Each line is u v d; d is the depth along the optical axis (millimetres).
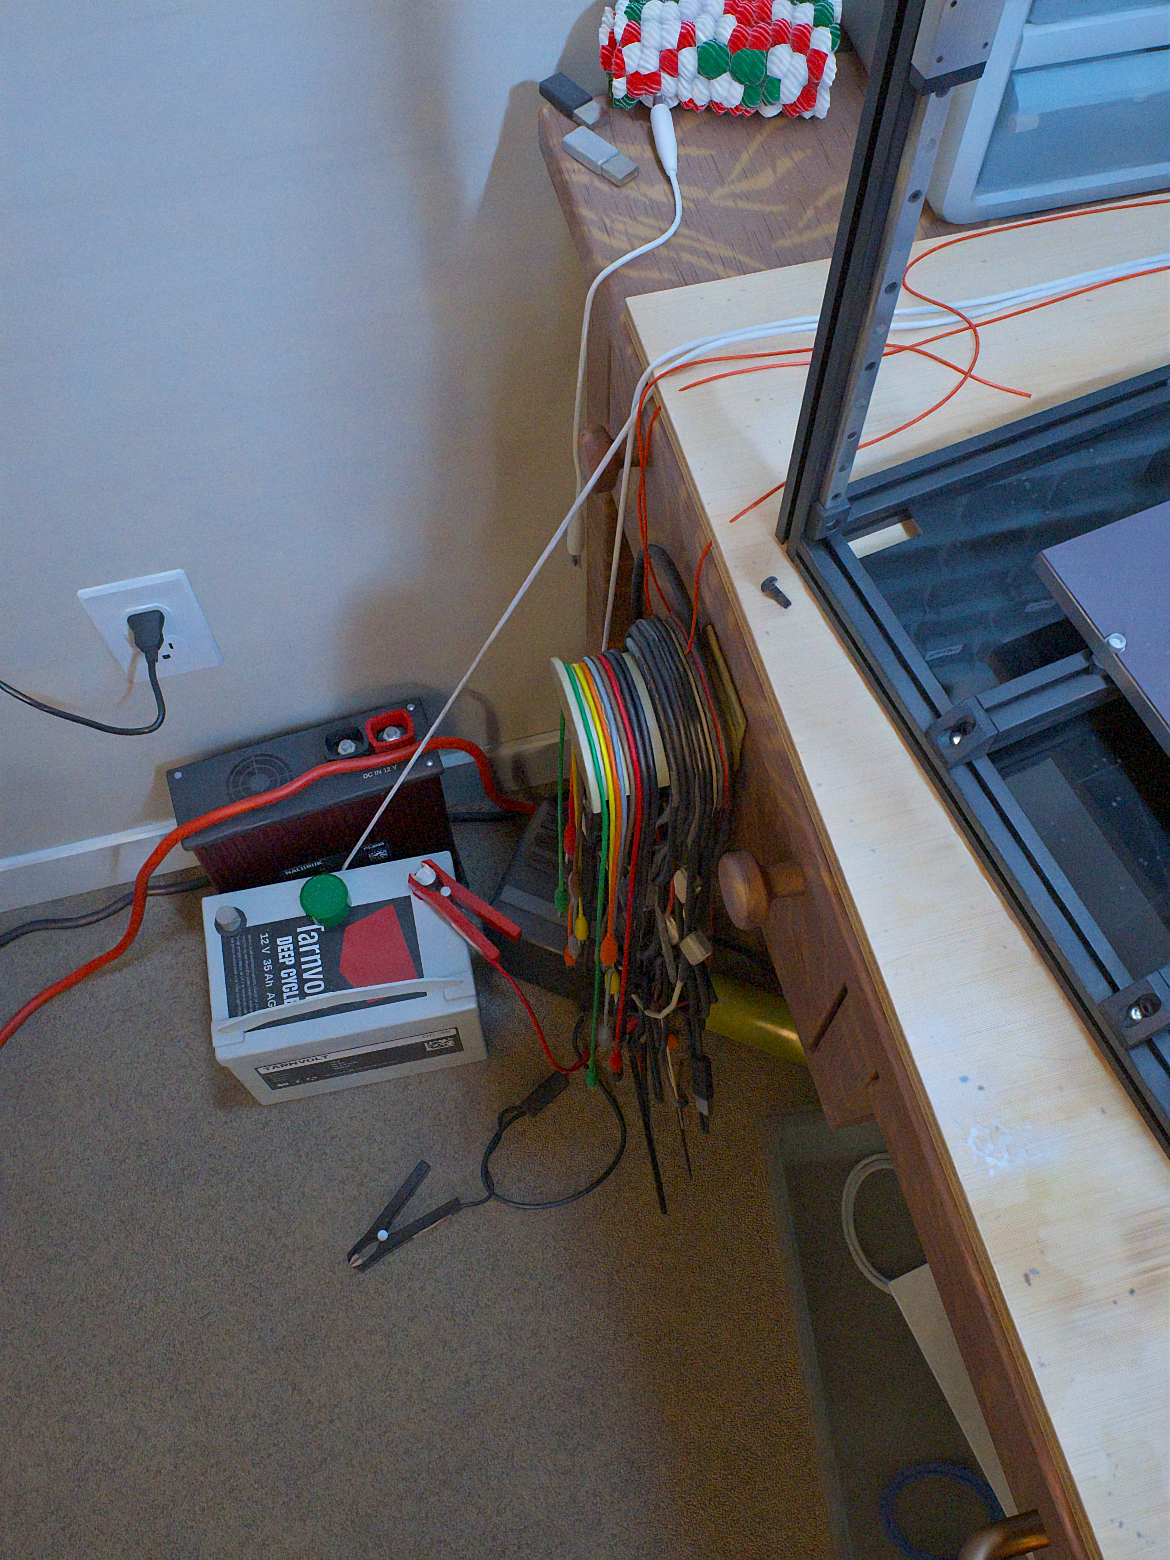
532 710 1188
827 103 594
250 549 899
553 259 751
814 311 544
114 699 1008
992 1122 400
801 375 529
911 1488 1030
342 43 611
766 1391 1060
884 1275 1099
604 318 580
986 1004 416
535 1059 1176
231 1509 1022
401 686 1097
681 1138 1147
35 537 836
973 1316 400
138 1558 1007
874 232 357
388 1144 1143
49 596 888
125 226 663
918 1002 416
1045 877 420
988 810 429
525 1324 1081
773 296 548
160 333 725
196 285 704
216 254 691
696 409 521
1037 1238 386
